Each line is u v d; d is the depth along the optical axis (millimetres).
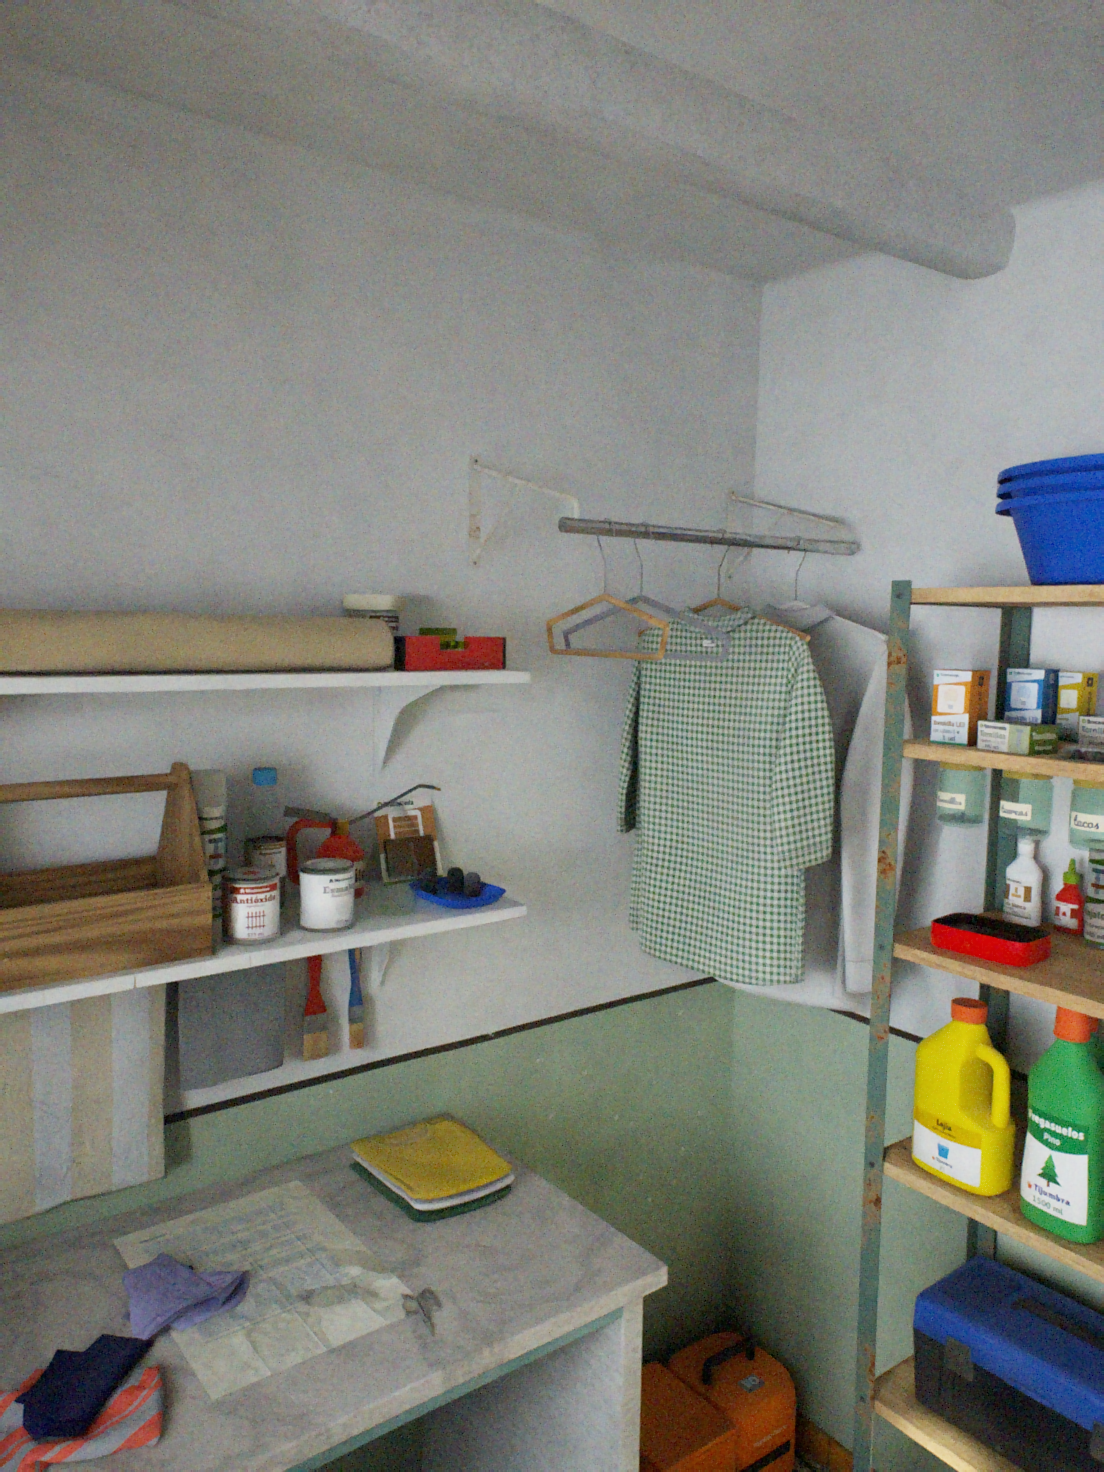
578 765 2235
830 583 2314
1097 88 1520
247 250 1736
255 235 1741
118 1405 1321
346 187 1825
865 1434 1889
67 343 1593
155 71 1522
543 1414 1819
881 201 1752
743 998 2567
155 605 1701
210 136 1683
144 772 1714
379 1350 1436
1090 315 1868
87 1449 1245
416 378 1933
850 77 1493
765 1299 2556
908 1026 2213
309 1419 1315
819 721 1842
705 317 2334
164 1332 1467
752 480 2465
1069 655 1918
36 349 1570
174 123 1649
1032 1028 2005
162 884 1652
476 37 1286
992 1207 1702
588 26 1376
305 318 1802
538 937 2213
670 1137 2497
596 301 2156
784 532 2407
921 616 2144
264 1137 1892
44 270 1568
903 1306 2255
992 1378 1755
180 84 1556
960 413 2063
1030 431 1958
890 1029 2248
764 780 1898
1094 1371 1684
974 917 1843
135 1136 1693
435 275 1939
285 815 1791
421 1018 2062
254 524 1782
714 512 2402
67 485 1610
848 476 2267
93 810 1673
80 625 1399
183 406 1698
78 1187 1656
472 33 1282
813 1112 2417
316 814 1824
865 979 2010
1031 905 1908
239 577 1776
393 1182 1777
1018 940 1791
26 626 1361
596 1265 1628
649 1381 2361
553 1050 2266
